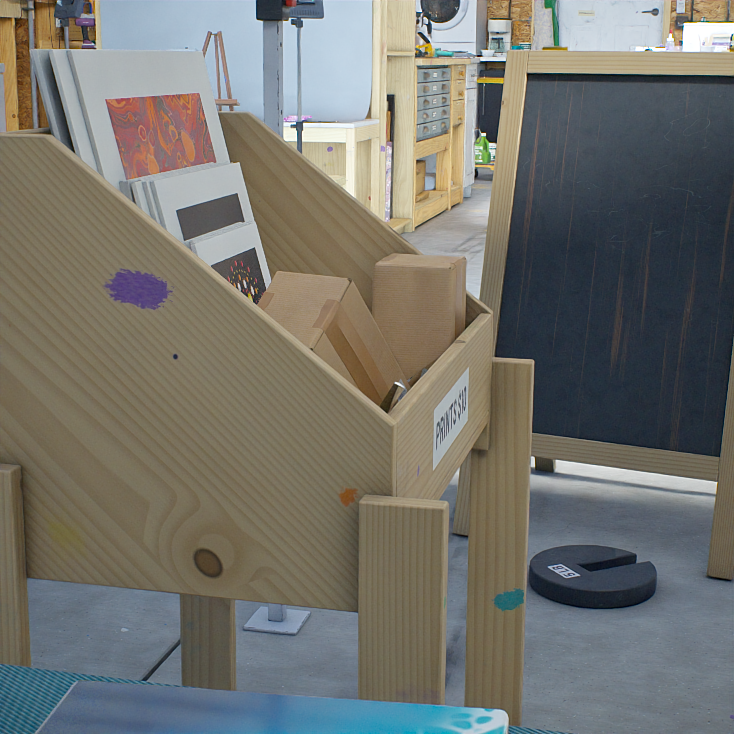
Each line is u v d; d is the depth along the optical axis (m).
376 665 0.959
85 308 0.974
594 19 11.964
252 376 0.955
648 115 2.566
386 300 1.283
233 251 1.167
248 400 0.959
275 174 1.369
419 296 1.275
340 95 6.432
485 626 1.432
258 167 1.372
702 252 2.512
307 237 1.375
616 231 2.581
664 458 2.517
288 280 1.156
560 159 2.634
